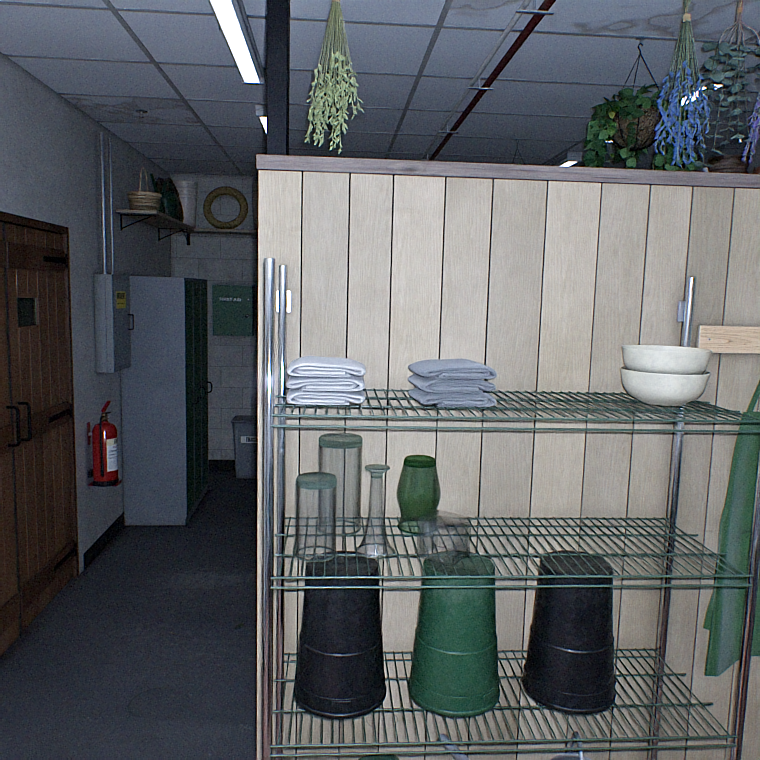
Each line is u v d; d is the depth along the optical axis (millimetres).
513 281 1990
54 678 3053
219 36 2812
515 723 2167
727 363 2066
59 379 3838
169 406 4938
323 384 1657
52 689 2970
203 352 5601
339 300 1962
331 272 1951
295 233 1932
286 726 2116
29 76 3362
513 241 1975
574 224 1982
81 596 3862
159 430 4955
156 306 4844
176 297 4846
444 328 1994
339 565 1815
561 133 4332
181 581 4093
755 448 2059
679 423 2036
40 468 3606
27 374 3433
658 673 2002
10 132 3175
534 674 1856
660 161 2543
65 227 3839
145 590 3959
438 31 2689
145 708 2853
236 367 6516
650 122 2636
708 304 2040
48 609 3698
